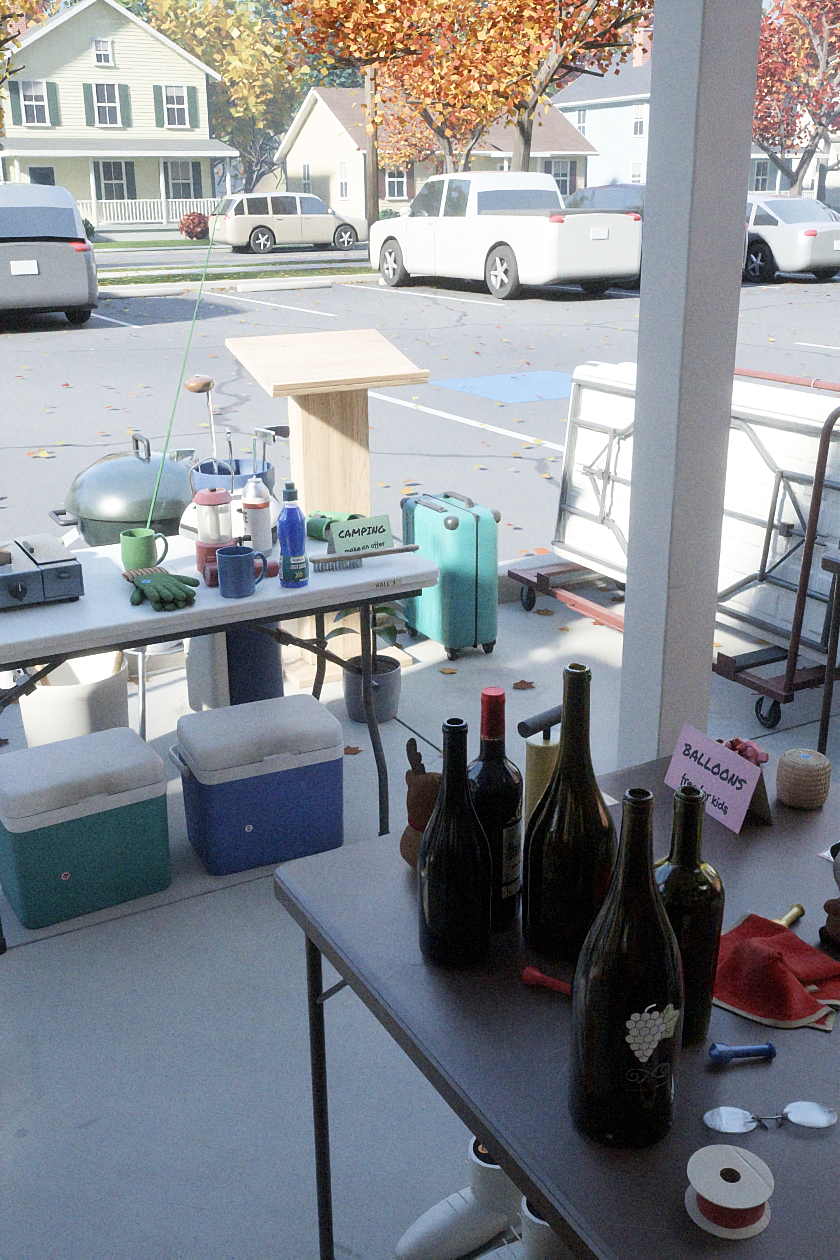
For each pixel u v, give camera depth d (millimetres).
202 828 2982
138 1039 2423
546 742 1557
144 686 3706
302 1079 2309
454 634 4297
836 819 1771
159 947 2719
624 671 2110
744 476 4045
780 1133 1184
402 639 4575
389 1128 2185
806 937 1493
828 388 3990
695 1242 1063
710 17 1698
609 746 3675
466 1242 1802
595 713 3908
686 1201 1104
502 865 1484
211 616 2625
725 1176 1100
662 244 1843
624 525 4601
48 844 2740
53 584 2627
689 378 1866
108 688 3249
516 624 4719
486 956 1464
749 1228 1075
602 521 4630
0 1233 1974
